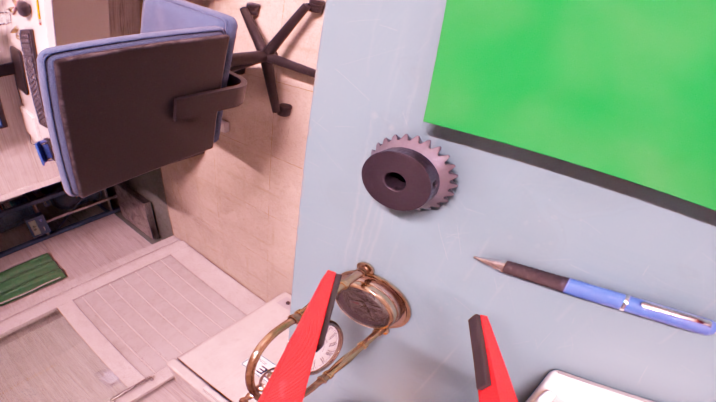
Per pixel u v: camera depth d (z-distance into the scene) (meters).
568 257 0.186
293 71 1.395
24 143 1.540
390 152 0.191
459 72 0.160
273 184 1.796
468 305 0.242
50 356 1.919
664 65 0.112
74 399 1.715
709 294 0.147
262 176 1.816
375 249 0.267
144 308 2.214
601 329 0.192
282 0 1.254
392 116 0.207
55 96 0.606
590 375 0.210
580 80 0.133
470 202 0.205
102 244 2.892
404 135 0.198
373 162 0.200
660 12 0.103
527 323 0.221
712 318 0.149
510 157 0.180
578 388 0.203
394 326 0.294
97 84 0.641
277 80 1.463
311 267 0.323
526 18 0.132
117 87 0.684
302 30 1.276
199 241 2.612
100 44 0.612
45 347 1.965
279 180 1.756
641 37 0.111
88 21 1.335
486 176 0.193
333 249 0.293
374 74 0.200
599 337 0.195
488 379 0.098
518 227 0.195
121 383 1.883
